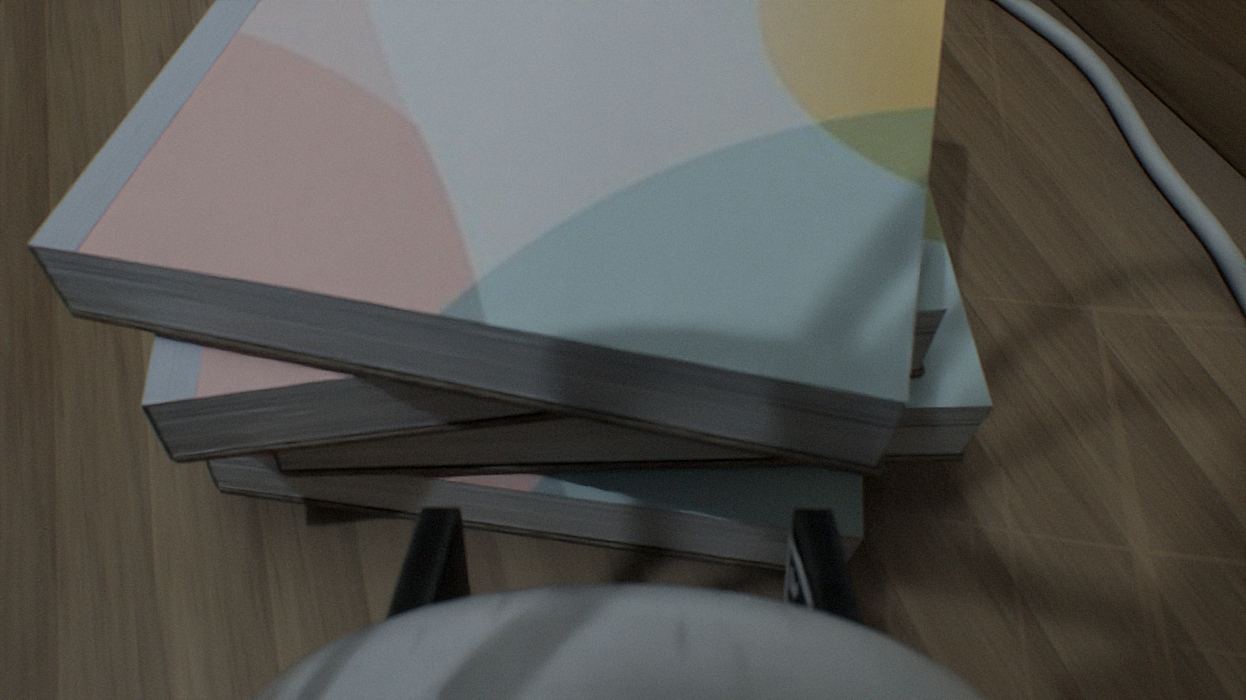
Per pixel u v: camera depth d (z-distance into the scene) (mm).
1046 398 178
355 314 110
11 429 169
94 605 151
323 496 160
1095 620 154
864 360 101
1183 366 184
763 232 111
